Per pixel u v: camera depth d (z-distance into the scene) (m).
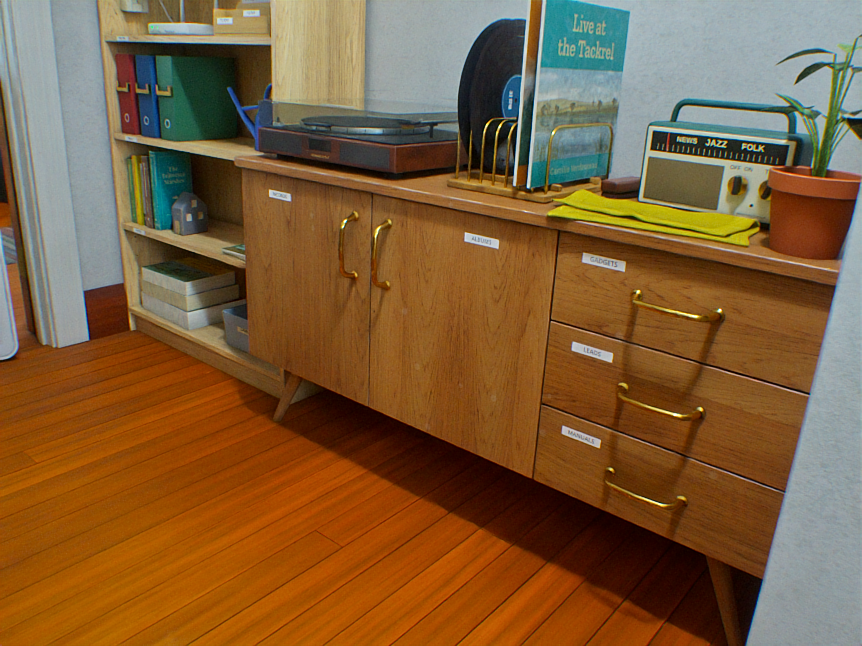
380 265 1.475
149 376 2.175
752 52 1.345
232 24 1.857
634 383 1.170
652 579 1.404
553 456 1.310
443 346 1.418
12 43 2.023
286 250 1.657
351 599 1.317
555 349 1.252
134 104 2.219
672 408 1.137
